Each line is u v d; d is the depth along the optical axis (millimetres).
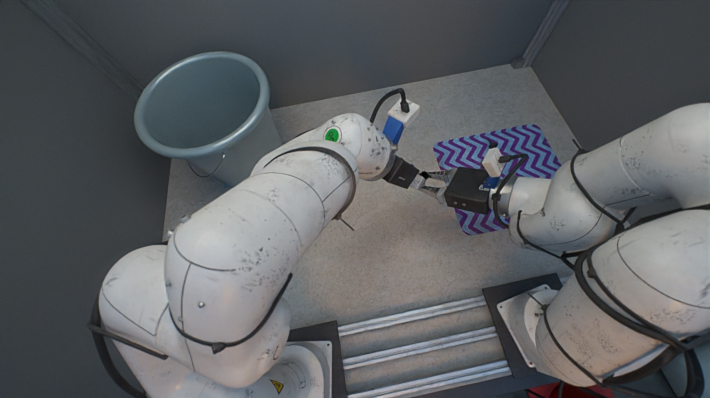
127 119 700
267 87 579
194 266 153
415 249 689
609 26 637
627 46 608
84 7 553
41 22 531
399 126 405
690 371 327
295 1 621
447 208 729
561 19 761
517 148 787
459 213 718
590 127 739
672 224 211
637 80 601
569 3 726
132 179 678
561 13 751
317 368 509
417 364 589
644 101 596
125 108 701
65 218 504
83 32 587
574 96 770
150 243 694
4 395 378
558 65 802
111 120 650
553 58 815
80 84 588
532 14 770
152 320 209
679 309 189
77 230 521
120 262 235
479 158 780
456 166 774
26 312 420
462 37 794
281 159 242
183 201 781
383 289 655
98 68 640
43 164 486
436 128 835
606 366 261
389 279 663
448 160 783
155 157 775
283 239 185
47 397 424
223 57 628
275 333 219
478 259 671
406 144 817
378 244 700
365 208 742
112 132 646
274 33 677
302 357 516
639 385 1265
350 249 698
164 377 312
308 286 667
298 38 701
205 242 155
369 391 557
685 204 244
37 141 483
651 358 323
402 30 737
